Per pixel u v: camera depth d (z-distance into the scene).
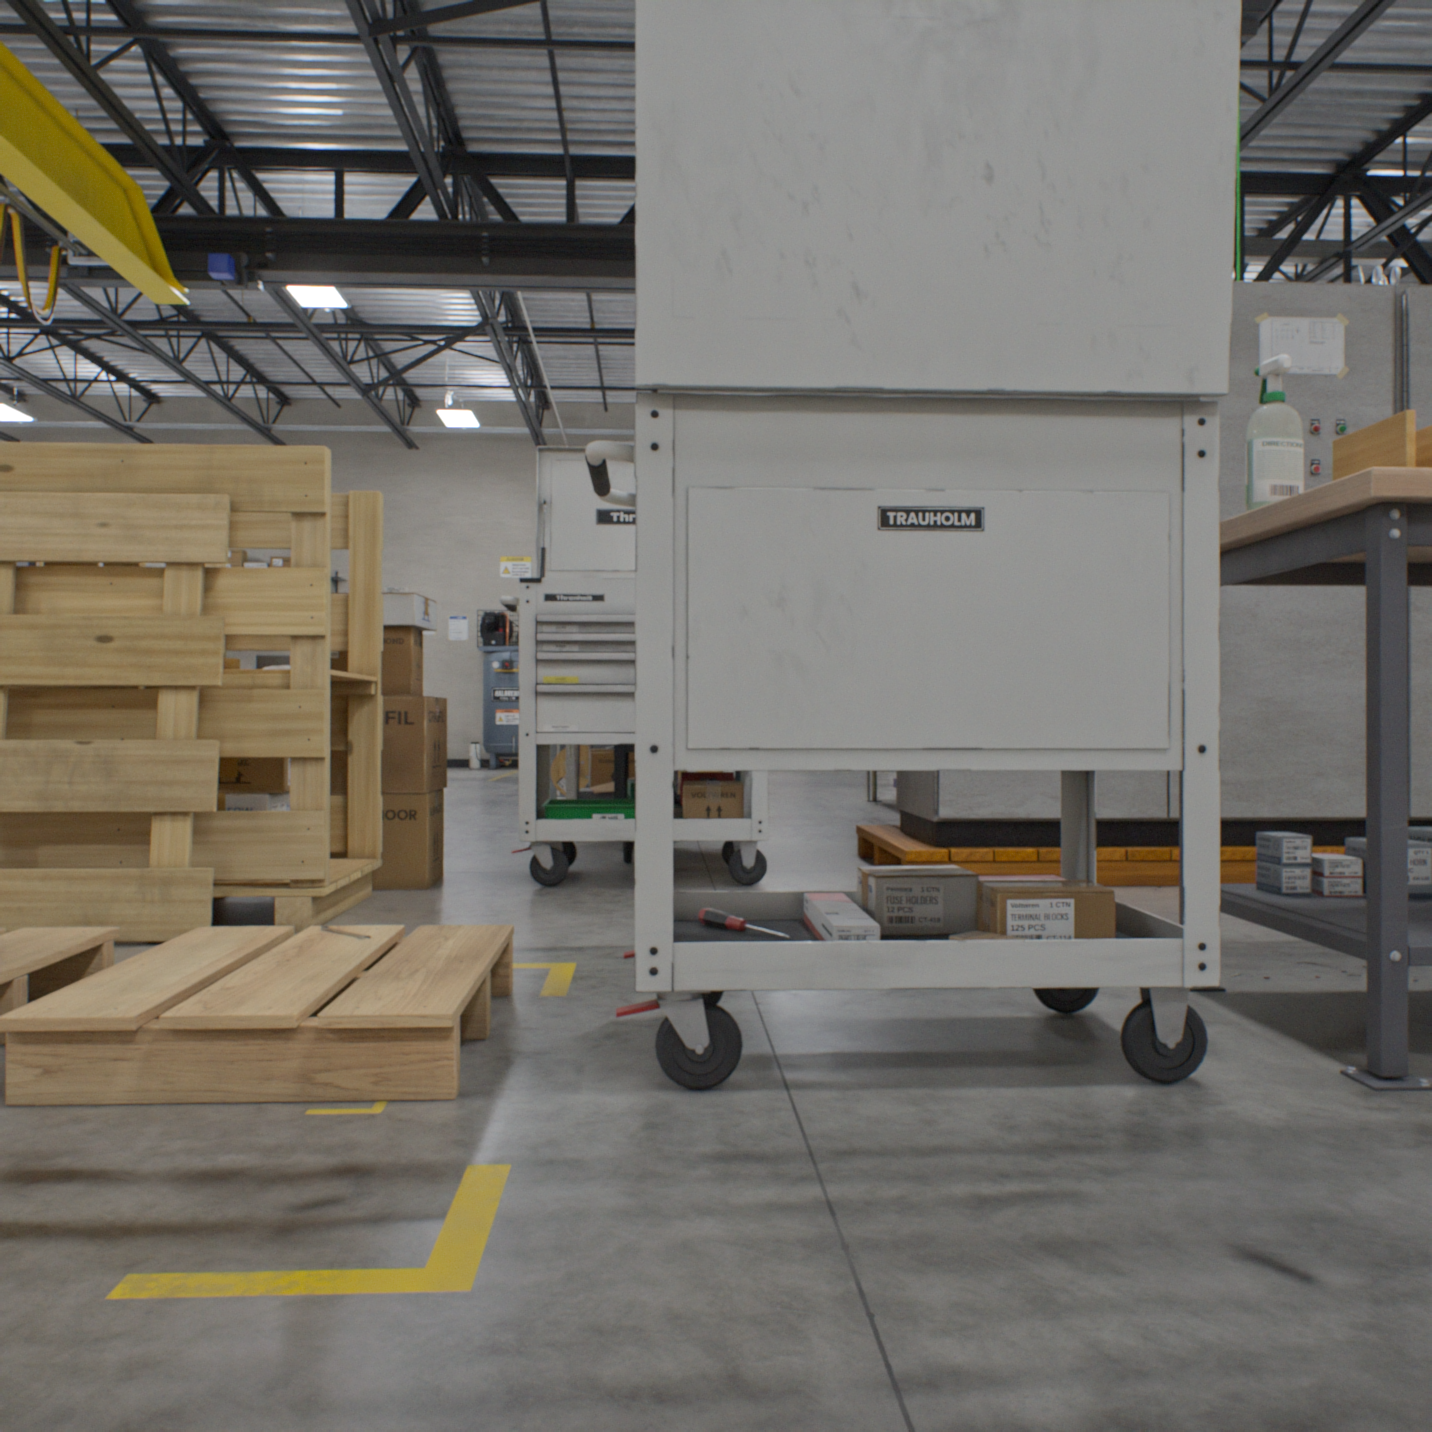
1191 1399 0.954
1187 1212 1.319
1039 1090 1.756
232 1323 1.072
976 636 1.734
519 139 7.834
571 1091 1.748
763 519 1.720
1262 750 3.995
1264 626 3.998
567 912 3.396
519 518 14.290
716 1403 0.948
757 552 1.719
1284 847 2.299
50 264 7.588
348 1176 1.420
